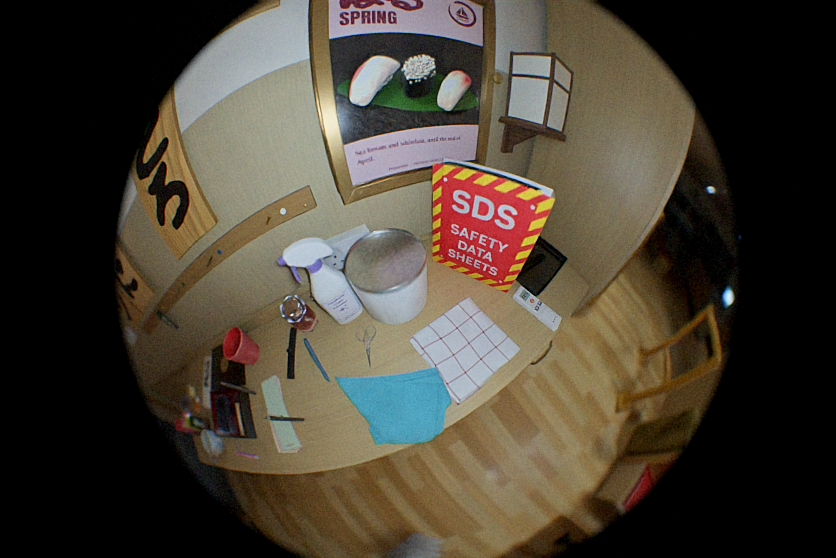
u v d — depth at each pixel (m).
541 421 0.773
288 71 0.105
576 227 0.497
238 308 0.334
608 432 0.489
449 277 0.529
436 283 0.516
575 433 0.621
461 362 0.366
